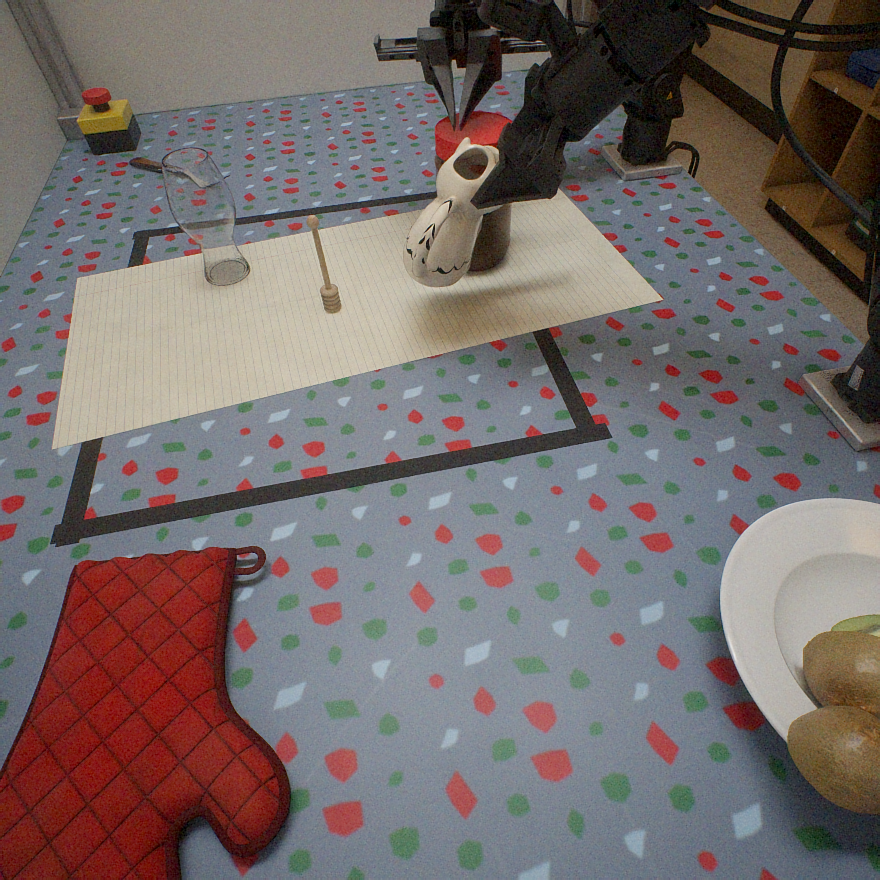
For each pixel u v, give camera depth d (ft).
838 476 1.594
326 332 2.050
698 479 1.602
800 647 1.271
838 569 1.354
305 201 2.652
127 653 1.249
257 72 3.335
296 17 3.177
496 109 3.250
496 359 1.937
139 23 3.051
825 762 0.972
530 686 1.266
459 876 1.056
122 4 2.977
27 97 2.818
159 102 3.343
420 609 1.386
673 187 2.633
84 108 2.994
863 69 5.773
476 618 1.368
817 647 1.150
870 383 1.606
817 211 6.355
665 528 1.507
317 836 1.102
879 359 1.559
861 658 1.079
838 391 1.731
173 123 3.268
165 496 1.620
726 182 7.857
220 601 1.355
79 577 1.375
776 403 1.773
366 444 1.719
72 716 1.170
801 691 1.153
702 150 8.479
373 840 1.095
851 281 6.261
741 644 1.182
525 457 1.670
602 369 1.891
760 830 1.086
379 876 1.060
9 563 1.499
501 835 1.094
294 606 1.401
